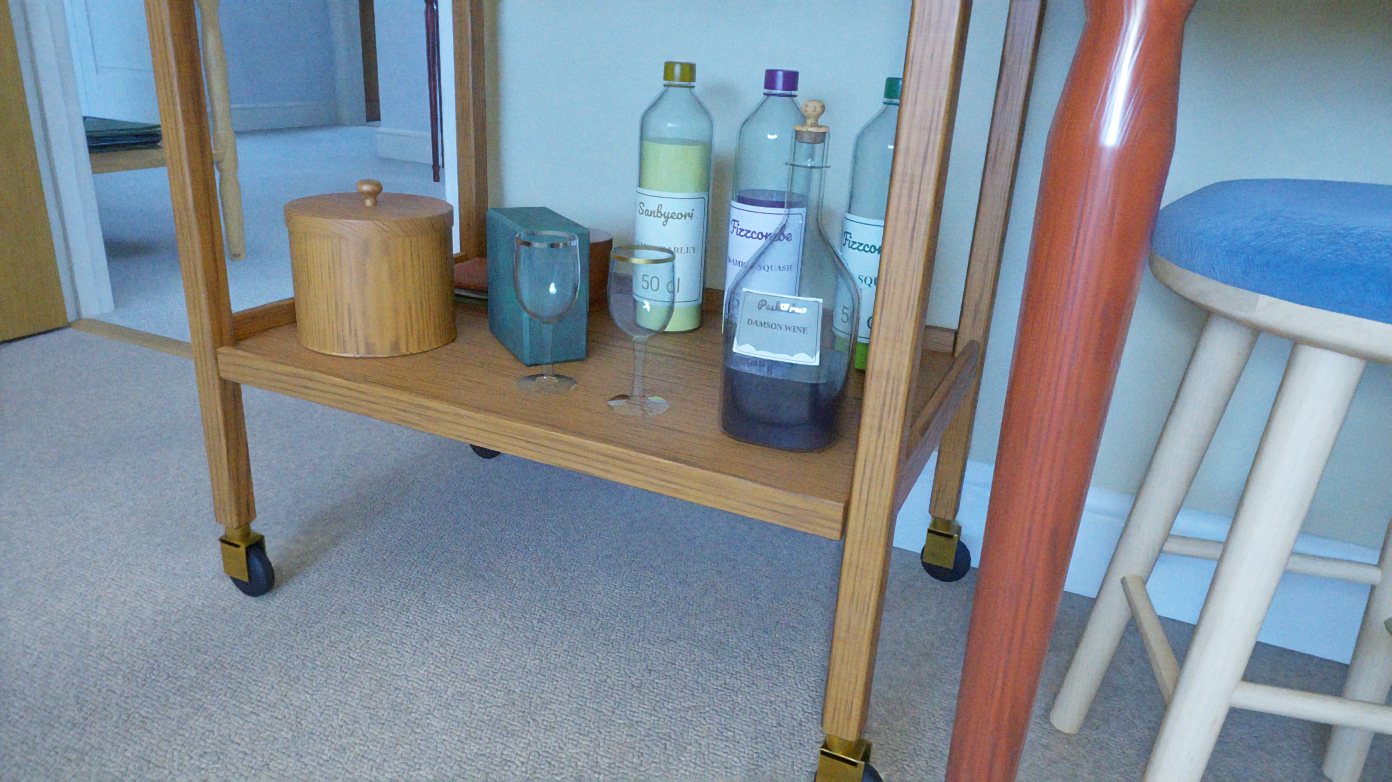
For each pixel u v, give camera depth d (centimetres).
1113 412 93.3
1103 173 32.5
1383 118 77.4
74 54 441.3
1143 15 31.1
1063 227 33.7
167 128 74.6
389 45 365.5
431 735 73.9
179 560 95.3
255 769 69.6
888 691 82.3
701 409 74.7
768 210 82.7
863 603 61.0
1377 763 77.2
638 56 102.9
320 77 476.9
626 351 87.3
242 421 84.9
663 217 88.4
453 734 74.2
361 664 81.6
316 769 69.9
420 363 81.0
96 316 167.0
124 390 136.4
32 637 82.5
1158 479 67.3
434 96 321.3
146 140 198.6
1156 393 91.1
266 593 90.7
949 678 84.5
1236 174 82.9
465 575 95.7
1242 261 47.6
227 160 202.9
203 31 194.0
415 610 89.5
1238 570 51.6
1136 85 31.6
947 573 98.8
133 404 131.8
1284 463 49.6
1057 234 34.0
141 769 68.9
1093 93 32.2
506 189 115.2
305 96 470.7
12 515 101.7
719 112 101.0
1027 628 39.3
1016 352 36.8
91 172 163.0
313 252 78.6
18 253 150.2
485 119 107.9
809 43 94.9
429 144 369.7
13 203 148.0
